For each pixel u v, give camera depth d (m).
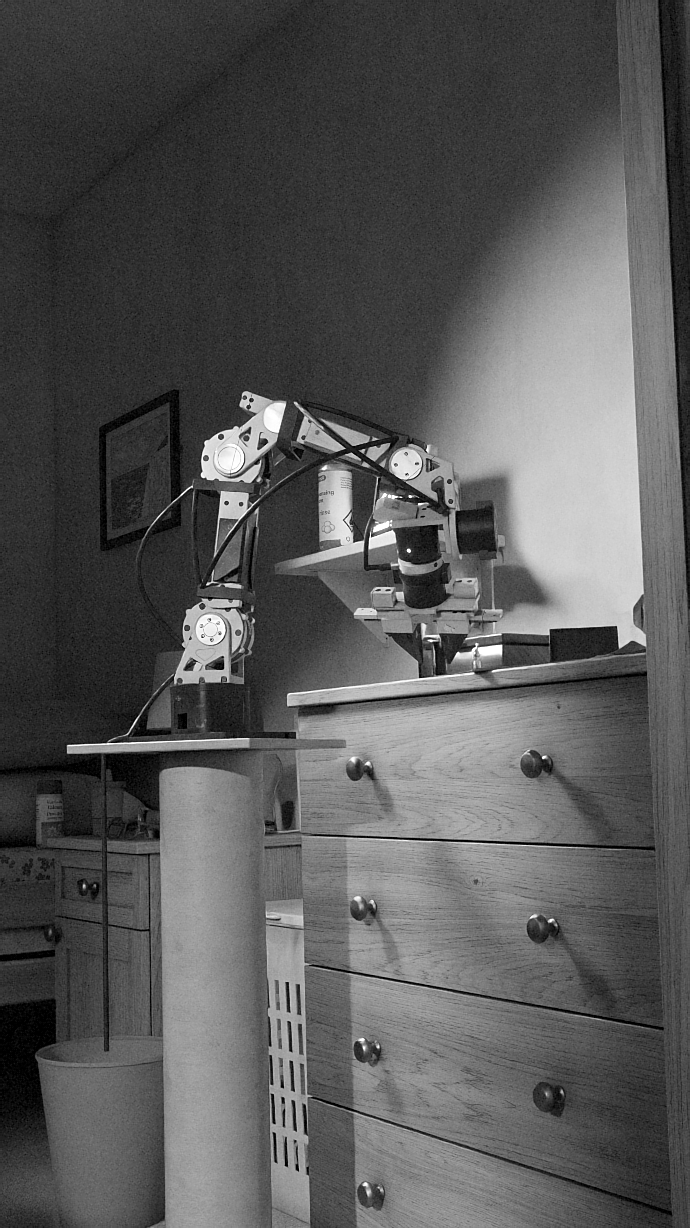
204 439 3.583
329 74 3.147
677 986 1.416
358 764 2.081
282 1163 2.528
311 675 3.133
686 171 1.450
